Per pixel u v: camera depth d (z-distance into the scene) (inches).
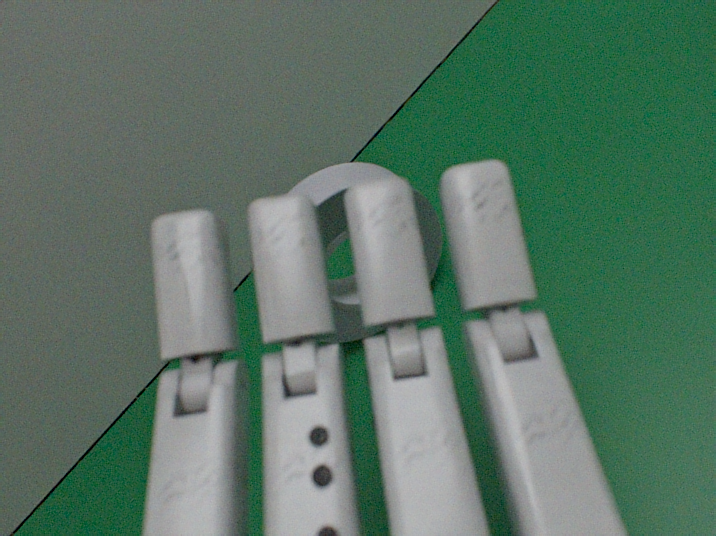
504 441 3.19
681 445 5.47
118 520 9.14
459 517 2.94
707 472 5.22
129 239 9.60
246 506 3.42
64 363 9.77
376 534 6.61
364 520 6.80
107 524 9.23
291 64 10.18
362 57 11.09
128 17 8.23
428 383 3.40
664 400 5.80
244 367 3.92
